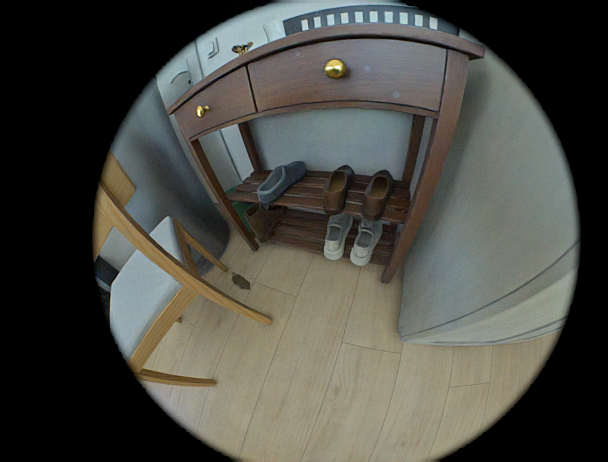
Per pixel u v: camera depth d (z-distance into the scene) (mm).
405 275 669
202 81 171
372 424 324
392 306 624
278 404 383
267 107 240
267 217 731
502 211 148
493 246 163
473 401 286
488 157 174
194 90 187
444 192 374
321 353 523
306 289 699
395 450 228
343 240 687
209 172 454
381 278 710
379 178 563
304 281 724
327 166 685
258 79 190
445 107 167
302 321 608
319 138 585
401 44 110
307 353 524
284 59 158
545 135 51
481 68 112
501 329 205
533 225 90
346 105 219
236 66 157
